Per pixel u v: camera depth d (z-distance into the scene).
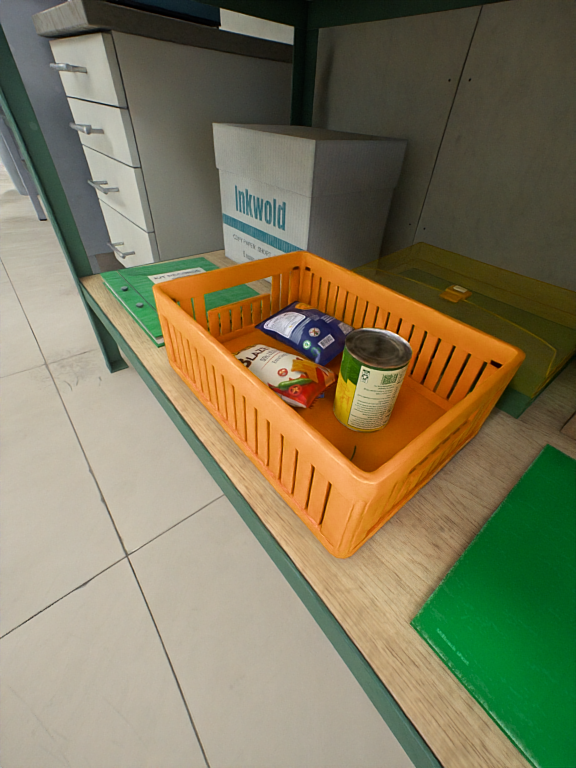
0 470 0.611
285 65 0.831
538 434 0.429
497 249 0.663
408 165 0.737
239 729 0.378
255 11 0.671
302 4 0.718
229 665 0.418
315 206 0.570
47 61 0.908
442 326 0.396
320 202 0.572
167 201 0.818
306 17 0.735
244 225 0.735
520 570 0.293
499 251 0.662
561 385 0.513
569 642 0.256
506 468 0.384
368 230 0.693
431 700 0.230
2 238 1.509
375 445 0.384
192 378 0.424
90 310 0.763
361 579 0.284
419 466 0.292
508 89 0.568
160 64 0.681
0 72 0.514
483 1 0.514
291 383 0.376
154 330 0.527
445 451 0.338
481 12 0.562
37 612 0.451
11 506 0.560
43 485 0.592
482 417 0.376
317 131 0.648
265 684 0.407
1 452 0.640
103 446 0.664
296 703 0.396
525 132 0.570
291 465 0.288
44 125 0.961
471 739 0.218
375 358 0.347
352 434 0.396
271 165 0.592
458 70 0.610
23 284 1.181
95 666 0.413
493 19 0.554
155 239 0.849
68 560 0.501
